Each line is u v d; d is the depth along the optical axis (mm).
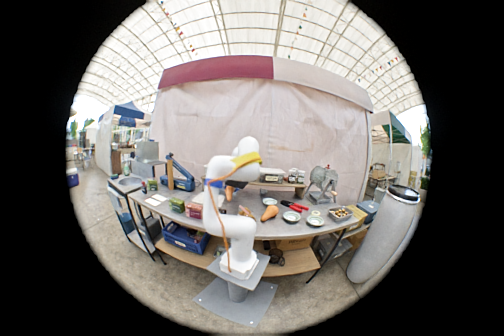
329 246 747
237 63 990
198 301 273
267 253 719
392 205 283
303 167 1091
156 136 1143
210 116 1068
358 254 406
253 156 383
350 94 921
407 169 1112
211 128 1079
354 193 1059
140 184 669
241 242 307
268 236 414
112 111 1608
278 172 814
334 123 1023
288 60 994
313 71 962
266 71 973
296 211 626
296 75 957
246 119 1069
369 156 995
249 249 318
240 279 271
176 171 1161
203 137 1092
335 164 1066
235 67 984
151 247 611
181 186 779
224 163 364
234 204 698
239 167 355
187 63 1050
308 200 778
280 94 1047
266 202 739
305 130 1067
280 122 1071
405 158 1279
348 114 1004
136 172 828
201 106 1081
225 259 323
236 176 368
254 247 794
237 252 312
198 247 612
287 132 1072
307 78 953
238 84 1046
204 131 1085
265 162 1092
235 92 1067
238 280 264
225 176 343
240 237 304
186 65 1042
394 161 1938
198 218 481
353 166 1044
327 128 1025
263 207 684
